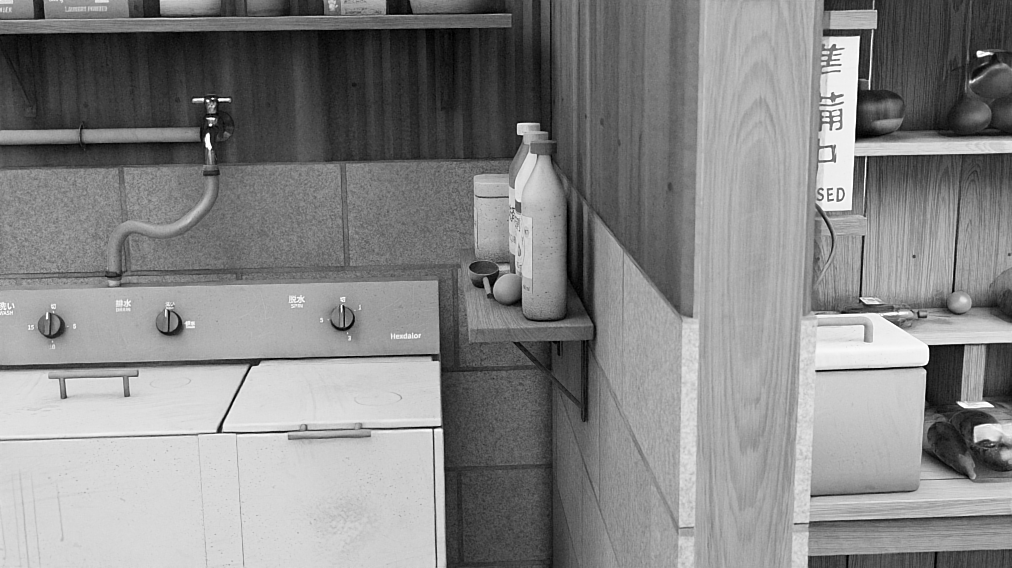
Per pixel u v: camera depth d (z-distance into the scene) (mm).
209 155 2178
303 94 2285
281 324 2215
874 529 1991
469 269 1935
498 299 1813
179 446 1865
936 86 2336
